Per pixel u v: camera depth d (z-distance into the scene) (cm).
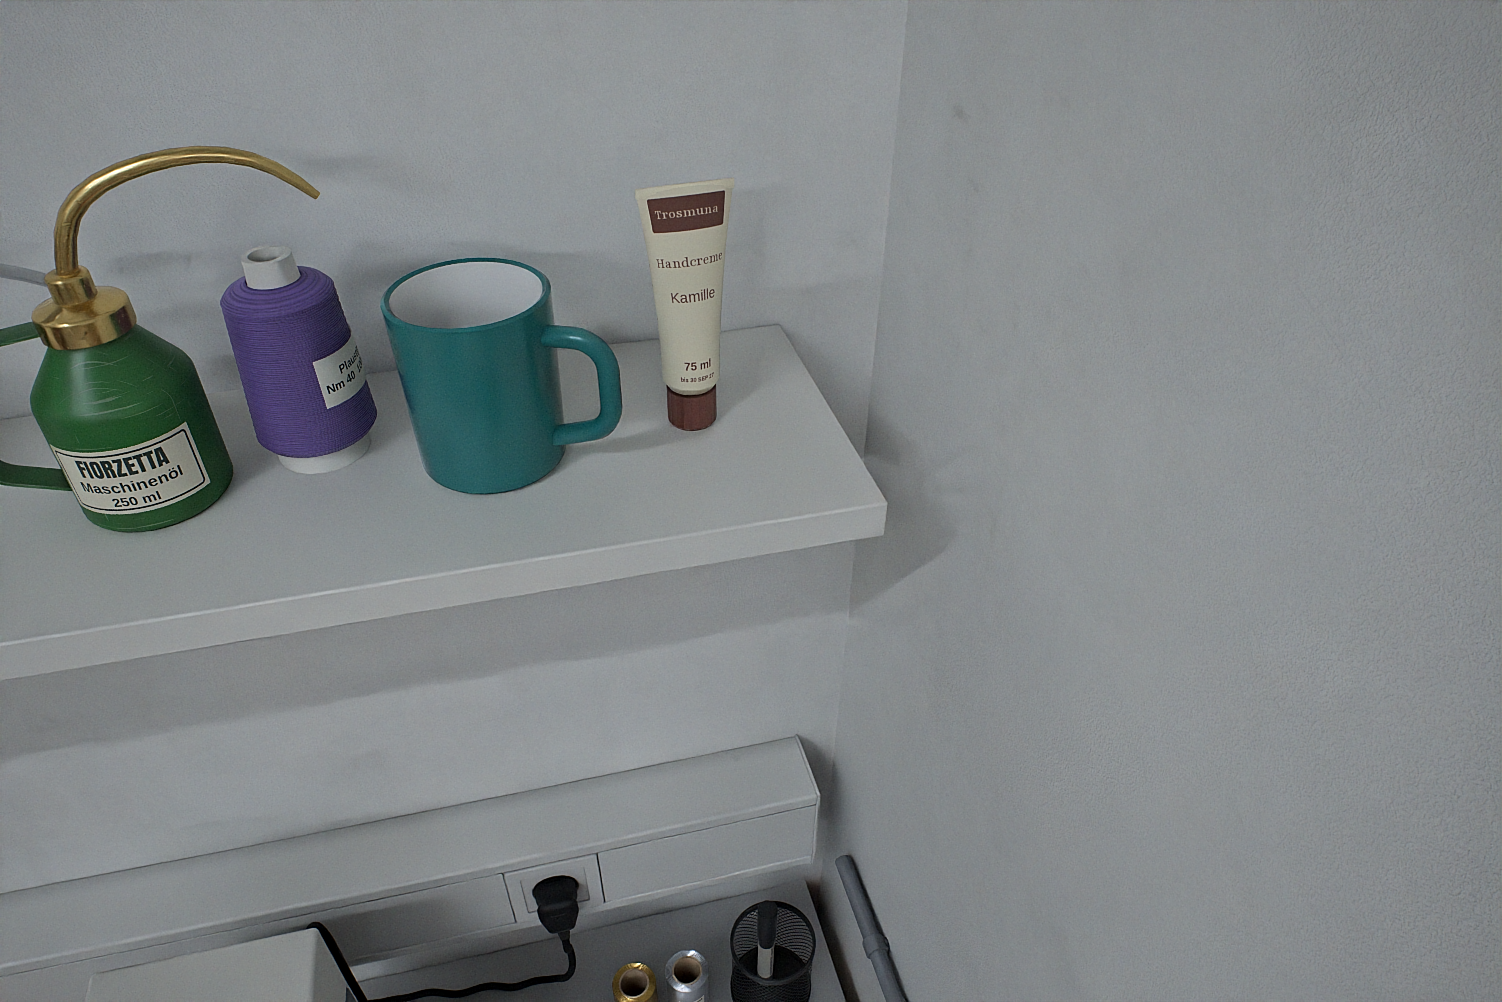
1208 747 38.3
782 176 58.6
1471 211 24.4
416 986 98.4
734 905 105.8
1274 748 34.6
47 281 41.6
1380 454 28.3
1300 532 31.9
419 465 51.7
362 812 83.4
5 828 74.2
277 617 44.1
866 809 87.3
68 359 42.7
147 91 47.4
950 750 65.3
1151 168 36.4
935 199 54.8
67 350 42.7
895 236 61.2
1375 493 28.7
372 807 83.3
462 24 49.3
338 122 50.5
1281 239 30.7
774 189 58.9
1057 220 43.1
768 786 87.5
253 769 77.1
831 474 51.3
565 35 50.8
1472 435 25.3
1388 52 25.9
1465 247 24.7
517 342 45.0
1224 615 36.2
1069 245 42.5
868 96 56.9
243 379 48.0
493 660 76.5
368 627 71.4
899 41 55.4
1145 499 40.0
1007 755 56.7
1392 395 27.6
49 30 44.8
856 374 68.8
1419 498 27.2
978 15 46.9
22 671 42.3
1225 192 32.8
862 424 71.6
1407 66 25.4
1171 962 43.0
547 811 85.3
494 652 76.0
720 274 49.9
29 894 78.2
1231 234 32.8
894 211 60.7
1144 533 40.4
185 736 73.2
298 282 46.4
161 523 46.9
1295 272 30.4
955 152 51.6
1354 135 27.4
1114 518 42.4
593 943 102.2
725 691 85.8
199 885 79.2
